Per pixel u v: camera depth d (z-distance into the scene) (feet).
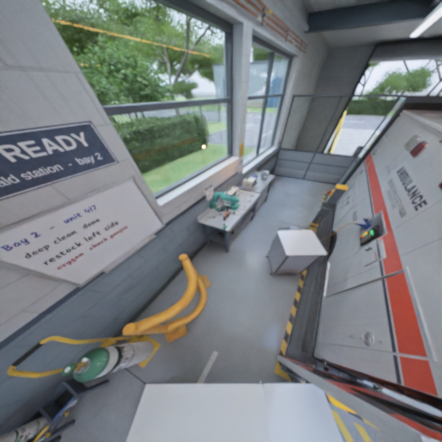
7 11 1.638
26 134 2.065
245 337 5.779
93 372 3.235
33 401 3.882
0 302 2.570
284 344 5.609
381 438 4.085
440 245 3.073
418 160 5.032
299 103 13.637
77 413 4.452
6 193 2.133
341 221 9.249
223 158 7.426
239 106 6.090
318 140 20.702
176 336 5.745
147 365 5.216
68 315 3.690
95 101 2.507
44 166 2.327
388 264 4.123
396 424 1.471
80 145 2.569
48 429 3.556
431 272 2.990
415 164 5.081
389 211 5.203
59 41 1.985
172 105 3.996
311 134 20.484
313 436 2.756
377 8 6.907
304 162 14.403
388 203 5.484
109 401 4.618
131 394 4.720
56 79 2.091
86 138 2.595
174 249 6.448
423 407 4.473
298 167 15.012
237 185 9.422
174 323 5.129
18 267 2.533
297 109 13.945
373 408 1.721
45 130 2.188
